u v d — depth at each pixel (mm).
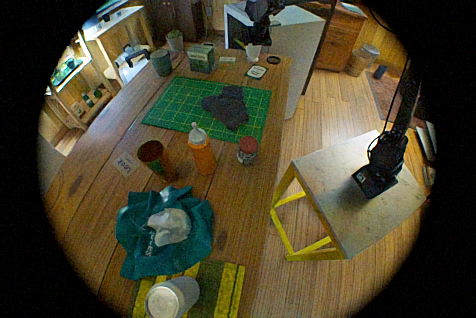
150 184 507
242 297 361
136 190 496
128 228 413
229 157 557
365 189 524
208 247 392
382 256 1004
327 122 1626
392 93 1895
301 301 902
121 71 1560
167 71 776
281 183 751
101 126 631
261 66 827
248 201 481
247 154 503
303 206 1206
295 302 900
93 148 576
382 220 483
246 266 397
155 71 817
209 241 420
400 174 565
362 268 977
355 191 536
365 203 514
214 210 468
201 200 483
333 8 1106
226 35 1205
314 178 562
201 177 520
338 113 1694
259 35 665
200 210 426
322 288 934
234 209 469
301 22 884
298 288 941
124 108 681
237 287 370
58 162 769
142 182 510
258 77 777
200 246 387
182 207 411
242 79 773
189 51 726
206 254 392
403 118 362
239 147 487
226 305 350
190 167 537
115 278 372
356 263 997
